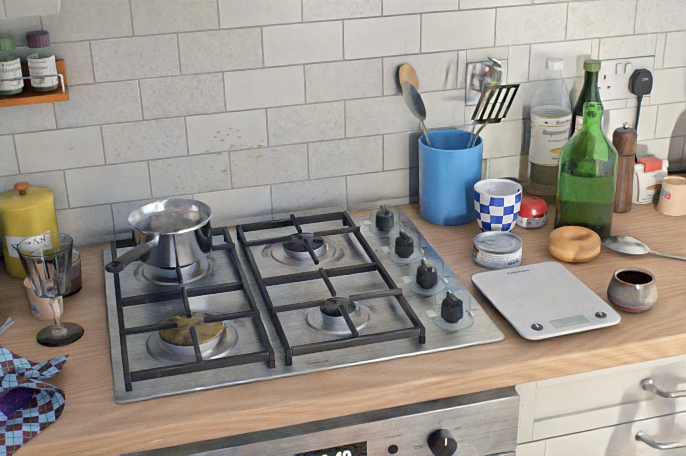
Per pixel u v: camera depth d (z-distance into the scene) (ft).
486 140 6.347
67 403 4.367
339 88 5.932
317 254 5.652
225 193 6.015
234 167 5.961
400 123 6.136
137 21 5.450
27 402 4.368
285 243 5.652
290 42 5.735
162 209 5.607
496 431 4.775
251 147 5.937
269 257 5.653
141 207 5.516
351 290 5.258
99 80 5.528
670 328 4.850
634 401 5.083
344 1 5.719
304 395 4.387
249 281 5.381
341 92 5.946
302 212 6.208
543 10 6.079
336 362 4.599
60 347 4.815
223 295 5.238
